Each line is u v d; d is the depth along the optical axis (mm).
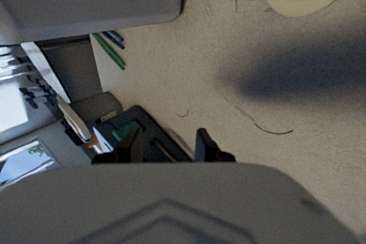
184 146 380
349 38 113
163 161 361
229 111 225
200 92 243
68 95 722
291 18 127
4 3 86
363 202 171
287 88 158
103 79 497
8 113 2192
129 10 137
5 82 1889
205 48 195
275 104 175
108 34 321
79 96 792
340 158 161
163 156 367
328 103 142
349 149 151
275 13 132
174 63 245
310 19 121
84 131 446
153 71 294
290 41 136
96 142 608
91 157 2794
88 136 478
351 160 156
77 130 461
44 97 2395
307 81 144
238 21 154
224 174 53
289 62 145
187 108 288
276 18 134
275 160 219
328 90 137
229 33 166
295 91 155
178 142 390
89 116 447
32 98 2082
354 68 119
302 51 134
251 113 202
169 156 333
